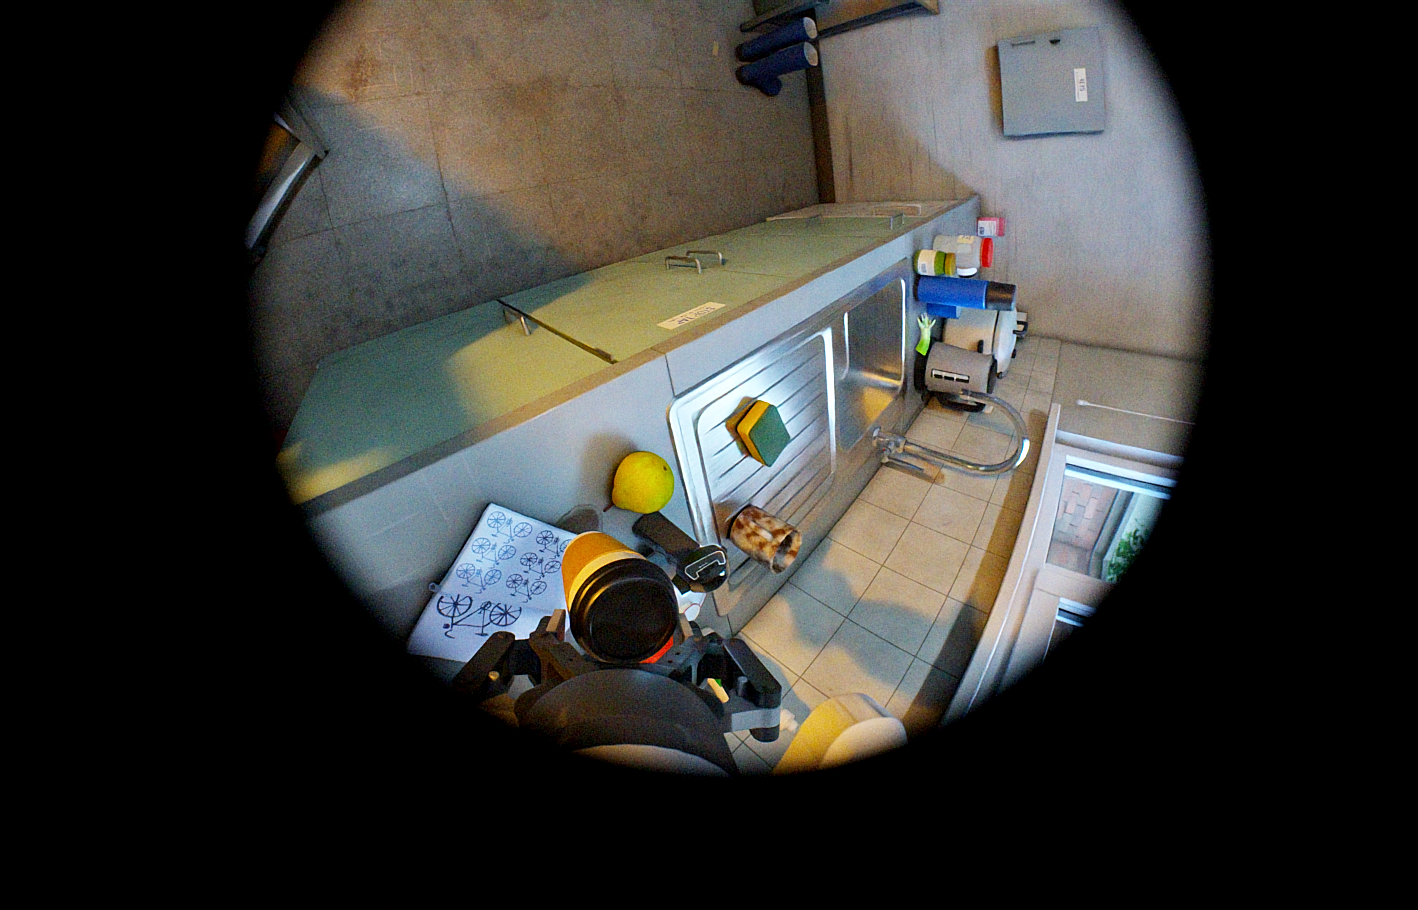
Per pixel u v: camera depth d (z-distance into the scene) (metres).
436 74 0.886
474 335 0.708
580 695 0.091
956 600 0.631
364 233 0.820
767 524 0.580
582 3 1.140
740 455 0.604
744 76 1.630
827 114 2.011
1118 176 1.184
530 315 0.791
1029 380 1.278
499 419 0.367
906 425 1.158
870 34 1.710
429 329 0.795
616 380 0.431
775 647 0.619
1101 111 1.108
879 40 1.691
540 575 0.363
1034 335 1.579
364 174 0.803
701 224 1.612
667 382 0.482
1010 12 1.269
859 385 1.118
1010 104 1.334
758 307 0.593
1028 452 0.959
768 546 0.548
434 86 0.889
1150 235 1.148
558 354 0.565
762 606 0.705
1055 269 1.452
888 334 1.063
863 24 1.678
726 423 0.572
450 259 0.983
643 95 1.353
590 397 0.409
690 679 0.150
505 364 0.551
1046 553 0.705
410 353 0.651
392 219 0.866
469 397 0.458
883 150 1.860
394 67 0.808
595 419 0.416
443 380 0.517
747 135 1.746
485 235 1.044
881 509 0.902
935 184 1.731
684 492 0.519
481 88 0.977
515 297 0.975
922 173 1.759
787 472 0.707
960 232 1.379
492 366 0.549
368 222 0.824
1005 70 1.303
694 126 1.531
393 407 0.446
